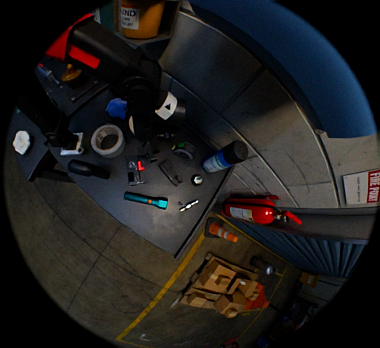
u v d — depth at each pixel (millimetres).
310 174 307
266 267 1247
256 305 1040
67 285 619
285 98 206
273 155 369
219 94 312
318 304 1090
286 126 260
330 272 792
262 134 335
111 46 73
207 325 1071
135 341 626
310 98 77
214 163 359
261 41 64
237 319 1254
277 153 350
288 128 260
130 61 98
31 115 92
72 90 346
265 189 562
